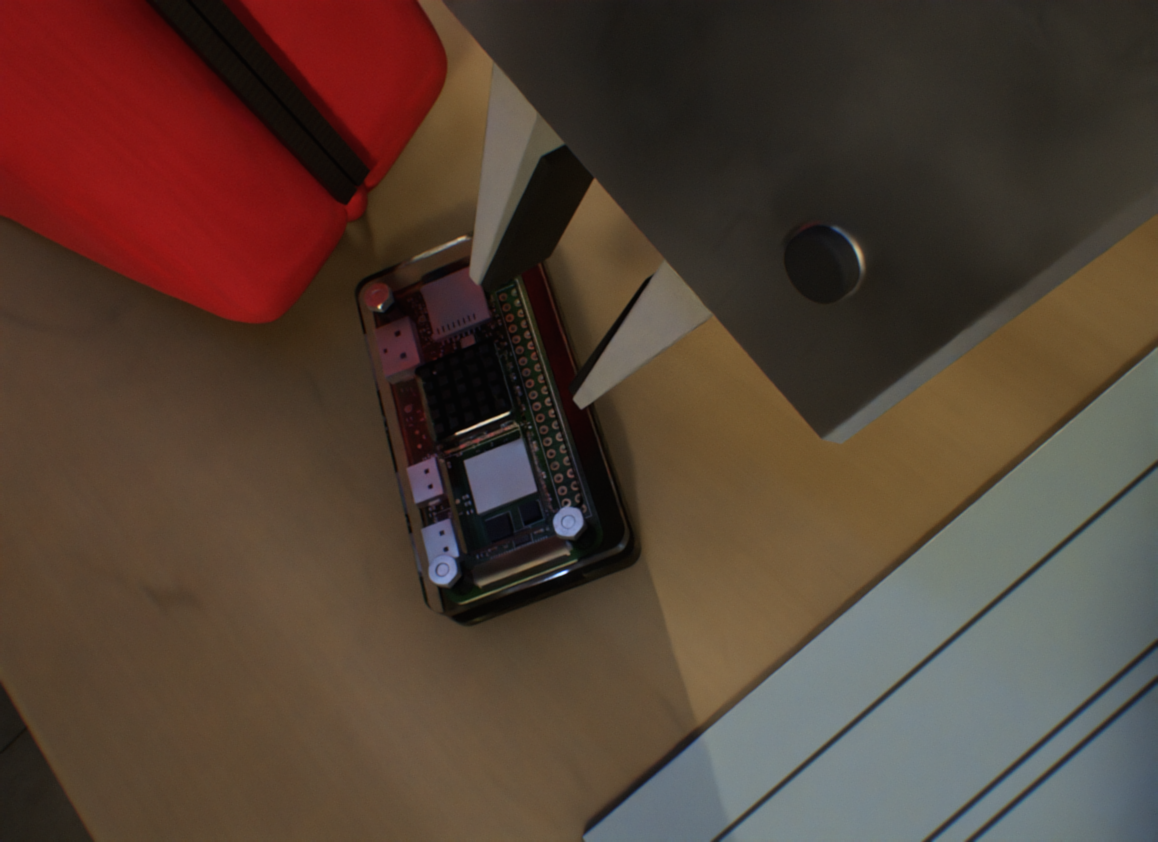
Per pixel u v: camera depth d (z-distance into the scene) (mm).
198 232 171
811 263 79
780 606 171
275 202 179
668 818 162
